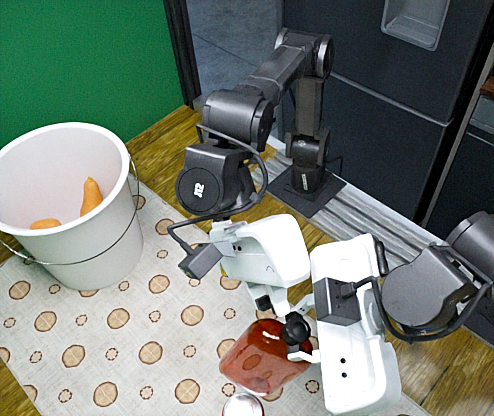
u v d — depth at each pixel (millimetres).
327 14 1533
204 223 1129
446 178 1706
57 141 993
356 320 492
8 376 932
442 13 1355
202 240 1097
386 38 1433
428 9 1377
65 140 995
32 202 1030
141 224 1137
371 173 1868
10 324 998
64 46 1024
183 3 1142
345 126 1801
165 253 1081
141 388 902
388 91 1555
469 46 1277
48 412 884
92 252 917
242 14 3209
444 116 1472
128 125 1280
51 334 979
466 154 1536
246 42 3011
